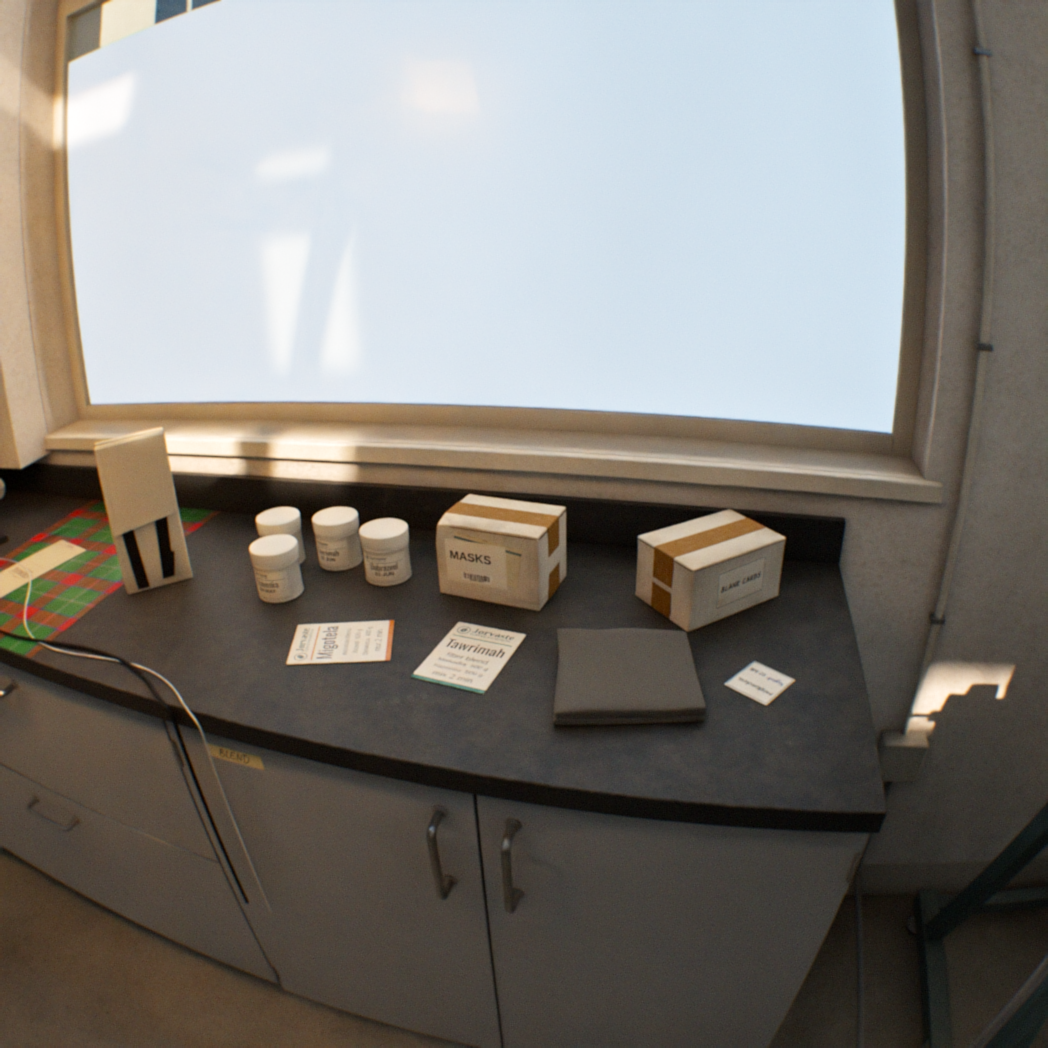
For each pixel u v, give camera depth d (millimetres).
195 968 1392
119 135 1402
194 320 1545
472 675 985
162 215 1460
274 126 1322
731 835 792
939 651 1258
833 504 1211
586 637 1019
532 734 874
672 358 1327
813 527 1216
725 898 838
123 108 1371
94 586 1223
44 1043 1076
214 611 1147
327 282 1434
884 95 1025
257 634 1085
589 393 1394
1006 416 1062
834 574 1196
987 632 1216
